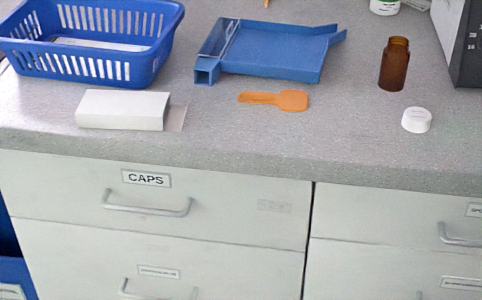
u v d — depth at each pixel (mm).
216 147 773
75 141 802
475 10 818
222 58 923
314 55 933
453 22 894
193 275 1002
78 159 872
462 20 847
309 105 847
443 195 806
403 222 850
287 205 864
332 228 879
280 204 865
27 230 998
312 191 865
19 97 865
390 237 873
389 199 826
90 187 906
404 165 745
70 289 1087
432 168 740
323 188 833
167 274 1008
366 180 764
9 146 827
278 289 990
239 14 1070
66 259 1031
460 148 771
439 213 828
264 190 853
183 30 1023
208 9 1086
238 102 853
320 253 918
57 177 904
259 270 966
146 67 846
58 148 815
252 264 959
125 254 995
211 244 944
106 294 1078
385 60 945
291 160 763
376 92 873
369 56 954
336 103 851
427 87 884
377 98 861
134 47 969
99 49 823
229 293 1017
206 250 956
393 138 787
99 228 965
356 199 836
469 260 877
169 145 780
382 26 1035
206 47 930
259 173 786
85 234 979
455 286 915
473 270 890
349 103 851
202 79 895
